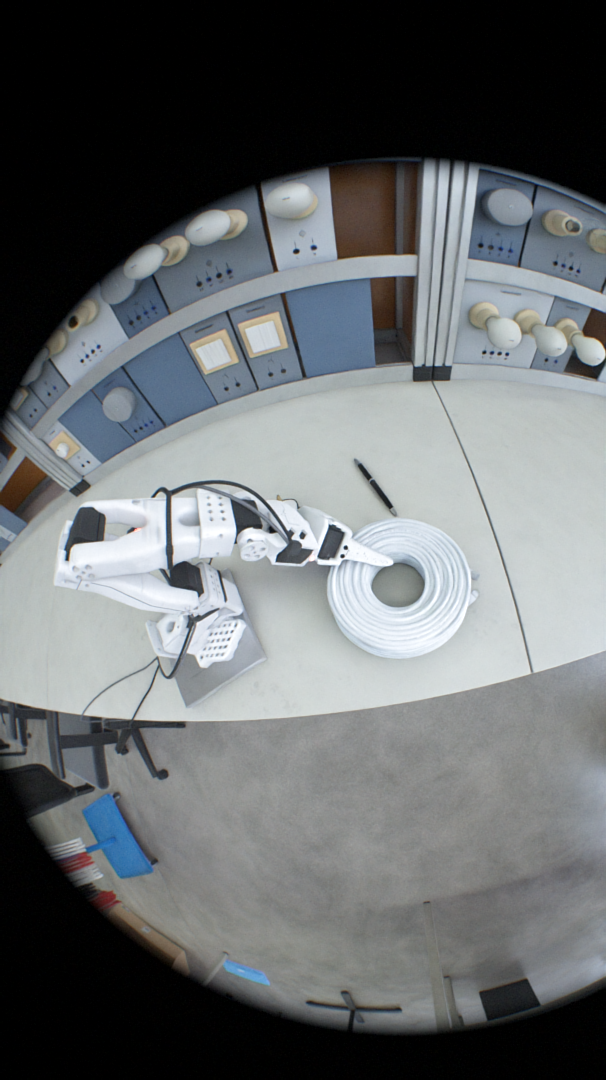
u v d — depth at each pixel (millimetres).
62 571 98
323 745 966
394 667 336
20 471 321
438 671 335
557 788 908
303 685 327
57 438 259
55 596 349
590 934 578
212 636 312
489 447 444
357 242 287
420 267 254
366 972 560
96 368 203
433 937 526
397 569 373
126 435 391
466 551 382
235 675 315
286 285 250
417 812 892
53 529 409
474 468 427
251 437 453
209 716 308
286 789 903
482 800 905
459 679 332
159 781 853
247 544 193
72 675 303
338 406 474
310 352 399
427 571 318
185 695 303
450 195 116
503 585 368
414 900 752
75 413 252
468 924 695
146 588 169
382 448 437
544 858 803
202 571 246
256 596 359
